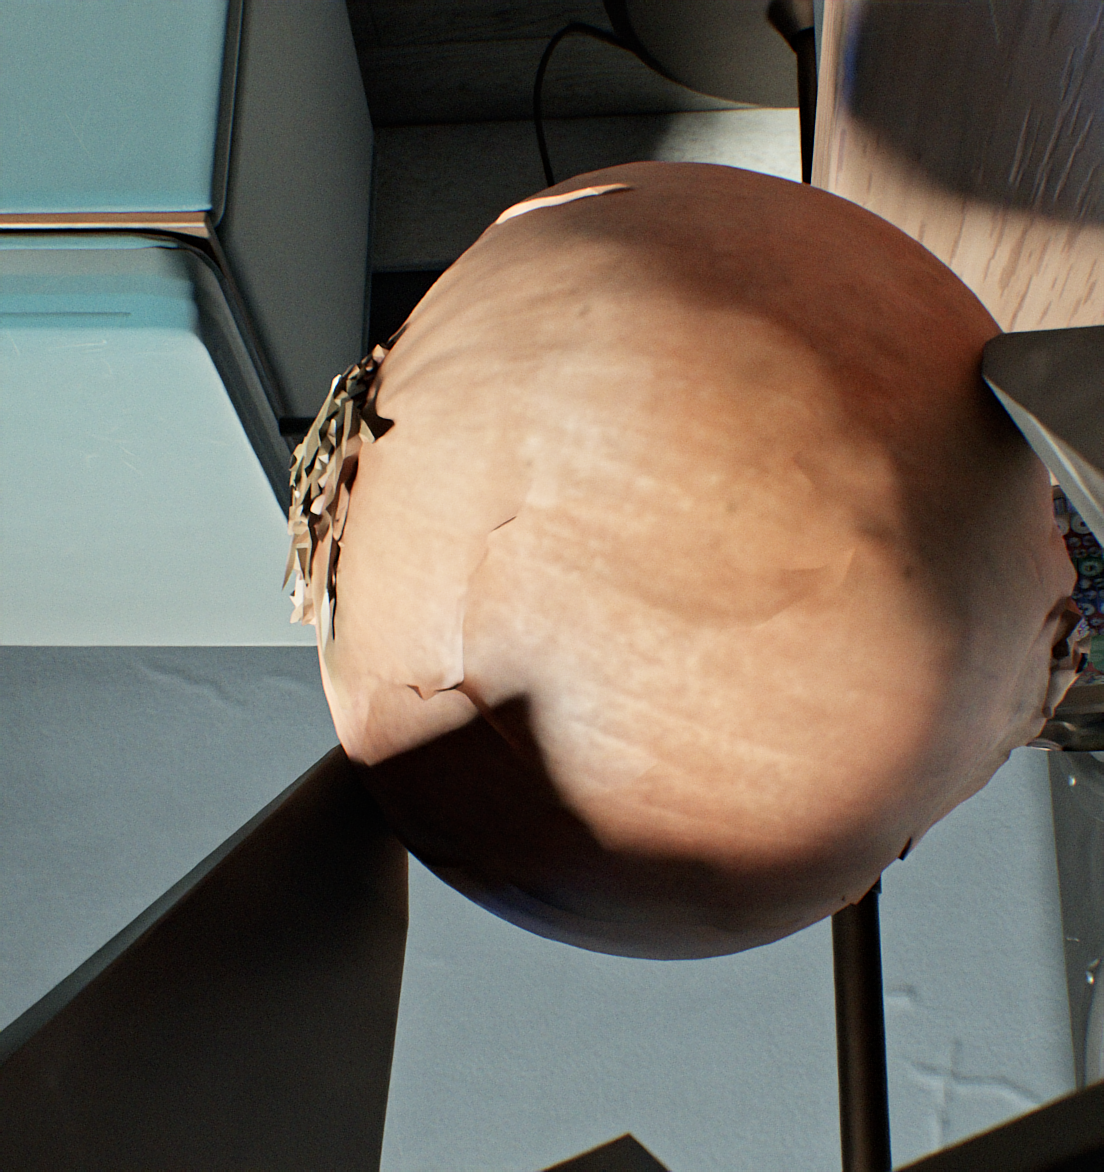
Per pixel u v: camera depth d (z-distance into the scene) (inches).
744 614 5.19
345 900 6.38
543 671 5.32
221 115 29.41
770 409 5.28
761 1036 41.25
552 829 5.54
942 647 5.44
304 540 6.22
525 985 42.22
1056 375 4.46
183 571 37.92
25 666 46.41
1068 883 26.32
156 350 28.63
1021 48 8.10
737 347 5.35
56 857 44.52
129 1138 5.16
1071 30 7.97
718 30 44.33
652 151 49.23
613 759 5.34
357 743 6.08
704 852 5.48
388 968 6.41
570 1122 41.03
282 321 34.49
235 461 32.82
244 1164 5.48
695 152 49.07
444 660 5.51
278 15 33.99
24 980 43.52
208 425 31.25
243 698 45.47
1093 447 3.48
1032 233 9.63
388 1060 6.20
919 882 42.09
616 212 5.83
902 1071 40.66
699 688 5.23
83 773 45.22
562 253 5.73
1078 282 10.13
